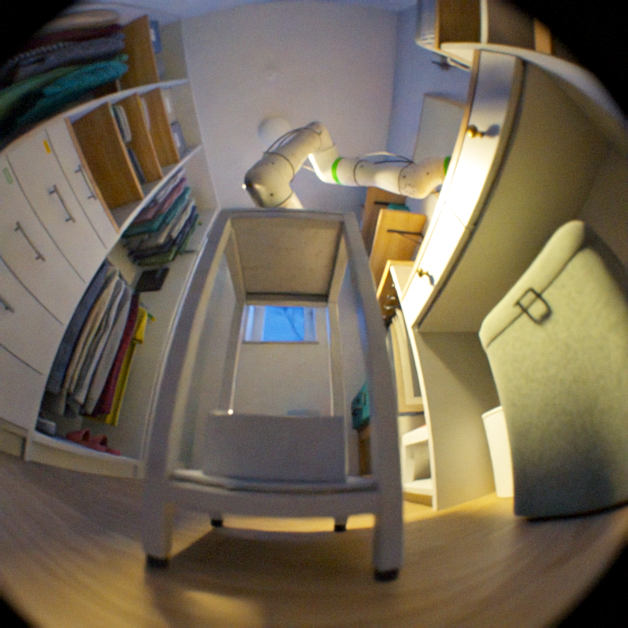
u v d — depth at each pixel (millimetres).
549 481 171
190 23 610
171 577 164
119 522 291
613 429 82
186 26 628
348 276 2414
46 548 85
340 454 322
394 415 299
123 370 1028
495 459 453
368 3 456
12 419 324
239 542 356
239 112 1457
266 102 1391
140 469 959
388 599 135
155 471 248
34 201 366
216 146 1723
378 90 1224
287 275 737
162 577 157
